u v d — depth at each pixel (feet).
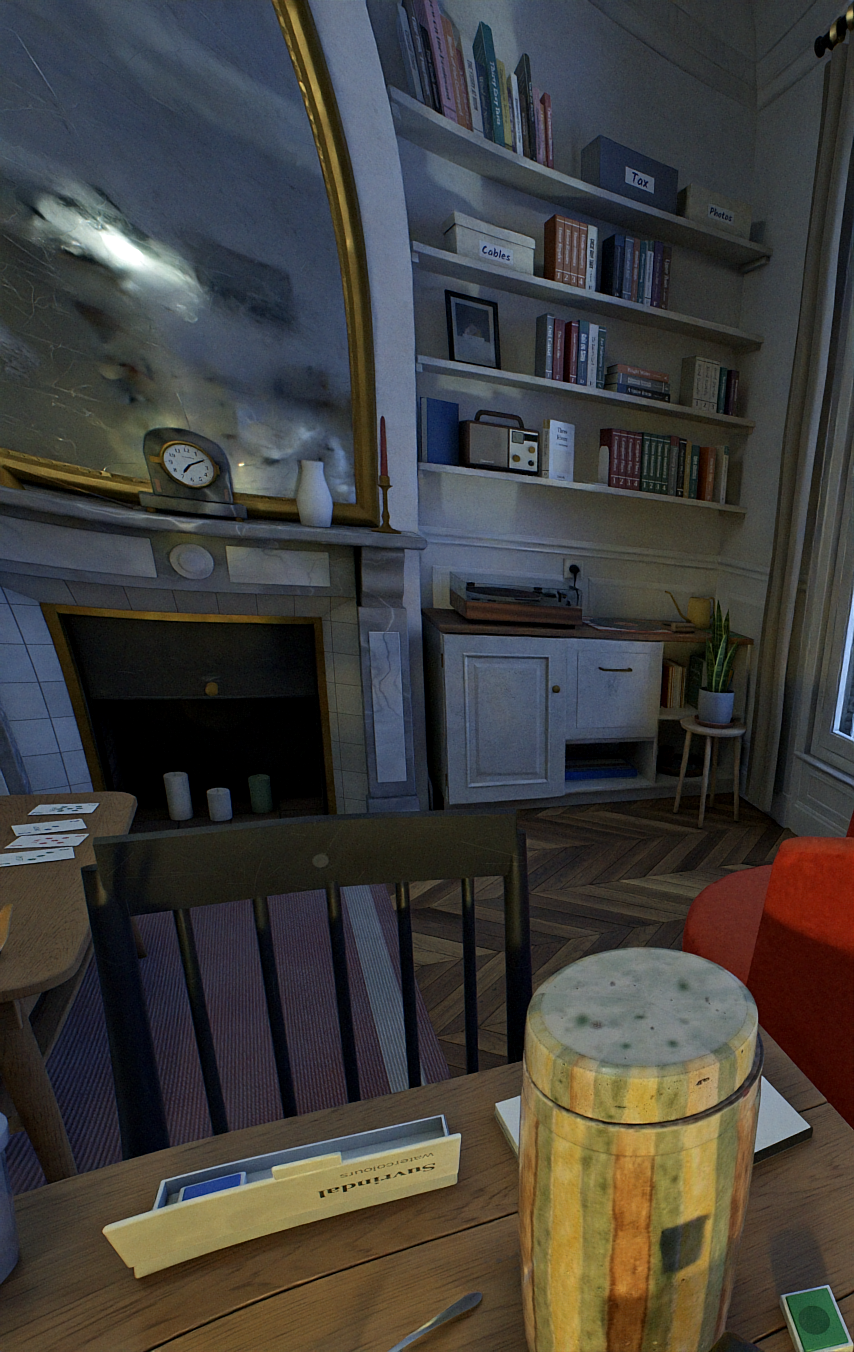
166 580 7.472
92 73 6.863
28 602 7.325
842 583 9.828
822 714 10.467
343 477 8.252
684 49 9.526
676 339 10.677
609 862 9.368
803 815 10.792
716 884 5.538
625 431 10.118
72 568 7.135
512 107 8.494
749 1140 1.339
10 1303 1.541
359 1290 1.566
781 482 9.939
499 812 2.898
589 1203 1.219
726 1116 1.245
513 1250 1.703
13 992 3.874
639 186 9.179
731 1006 1.342
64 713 7.681
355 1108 2.021
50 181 6.863
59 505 6.661
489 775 9.939
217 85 7.082
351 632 8.616
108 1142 4.758
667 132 9.716
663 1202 1.228
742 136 10.179
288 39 7.180
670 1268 1.287
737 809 11.075
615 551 11.214
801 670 10.486
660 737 12.604
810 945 3.943
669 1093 1.172
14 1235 1.568
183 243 7.152
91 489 7.263
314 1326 1.492
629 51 9.292
